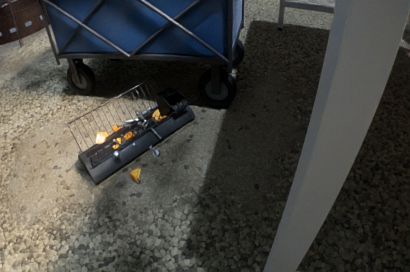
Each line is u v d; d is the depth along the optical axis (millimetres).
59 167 969
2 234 743
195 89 1328
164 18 950
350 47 153
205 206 844
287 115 1160
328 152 212
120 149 960
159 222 804
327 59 191
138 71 1498
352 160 211
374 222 755
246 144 1036
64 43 1109
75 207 838
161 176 932
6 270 649
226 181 910
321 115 197
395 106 1201
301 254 335
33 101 1341
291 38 1810
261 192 870
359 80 165
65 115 1224
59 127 1153
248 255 718
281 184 891
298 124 1115
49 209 827
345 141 201
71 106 1281
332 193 243
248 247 736
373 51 150
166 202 855
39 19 2270
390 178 880
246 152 1005
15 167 973
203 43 966
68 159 1000
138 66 1544
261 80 1379
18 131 1151
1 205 828
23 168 966
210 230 778
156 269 690
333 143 205
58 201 852
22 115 1253
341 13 155
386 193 836
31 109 1279
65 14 985
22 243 724
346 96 176
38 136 1111
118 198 866
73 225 789
